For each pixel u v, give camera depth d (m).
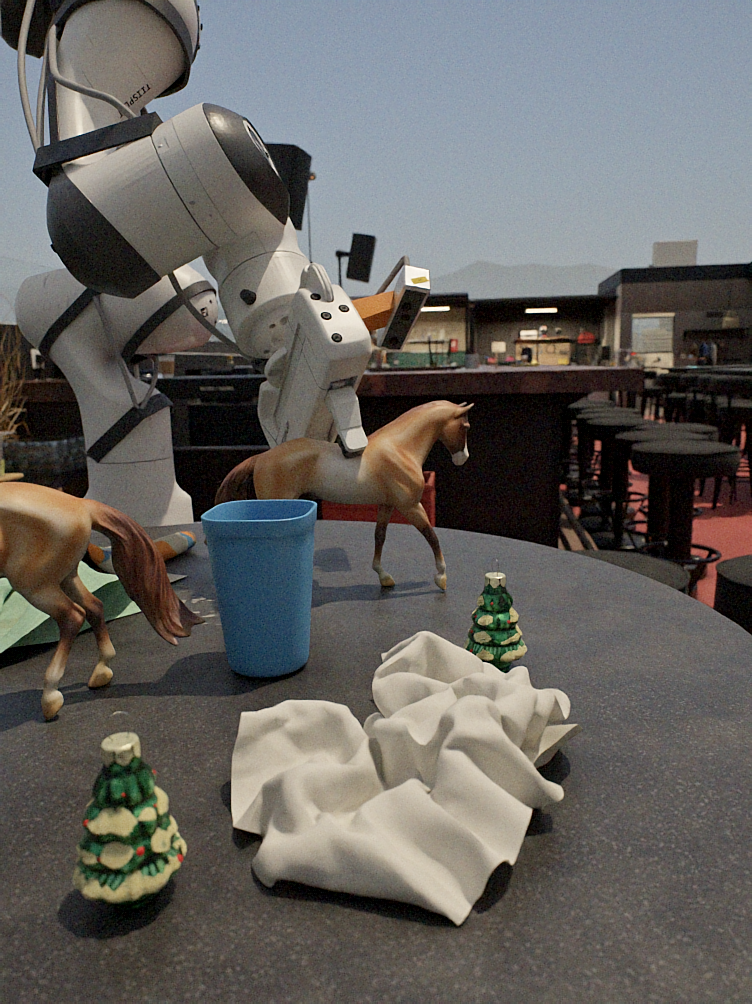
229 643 0.433
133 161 0.541
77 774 0.338
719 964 0.224
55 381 3.096
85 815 0.248
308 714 0.334
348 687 0.421
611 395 14.066
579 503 5.712
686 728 0.366
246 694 0.416
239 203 0.556
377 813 0.271
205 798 0.316
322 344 0.519
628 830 0.288
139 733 0.374
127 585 0.411
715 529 4.858
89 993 0.219
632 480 6.898
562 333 17.272
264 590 0.416
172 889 0.262
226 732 0.373
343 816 0.287
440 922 0.243
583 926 0.240
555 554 0.700
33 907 0.255
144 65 0.653
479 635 0.427
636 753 0.344
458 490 3.229
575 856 0.274
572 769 0.332
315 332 0.526
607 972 0.222
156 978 0.224
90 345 0.912
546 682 0.422
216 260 0.633
